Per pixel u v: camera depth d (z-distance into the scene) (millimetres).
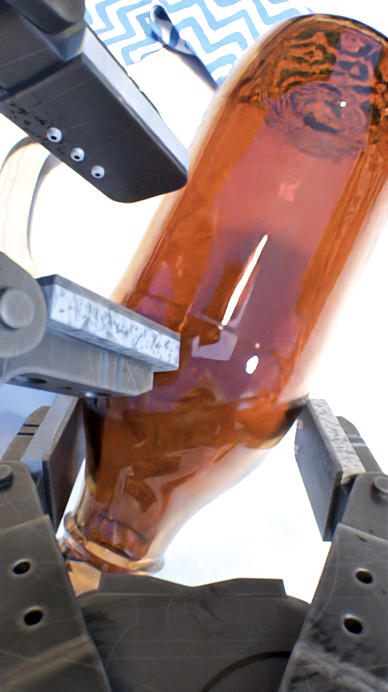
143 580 75
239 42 254
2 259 54
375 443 206
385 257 232
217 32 253
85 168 99
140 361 86
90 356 74
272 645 65
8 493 90
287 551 194
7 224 227
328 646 59
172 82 263
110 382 77
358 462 105
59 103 81
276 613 69
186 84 262
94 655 54
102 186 105
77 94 79
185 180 102
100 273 229
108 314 72
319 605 64
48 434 111
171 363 88
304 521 197
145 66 266
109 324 72
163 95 260
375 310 224
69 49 74
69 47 74
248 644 65
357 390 213
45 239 235
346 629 61
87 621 67
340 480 104
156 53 268
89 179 103
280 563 192
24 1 64
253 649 64
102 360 77
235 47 253
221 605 70
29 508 86
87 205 240
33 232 236
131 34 269
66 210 239
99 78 75
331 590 67
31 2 64
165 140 93
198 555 193
